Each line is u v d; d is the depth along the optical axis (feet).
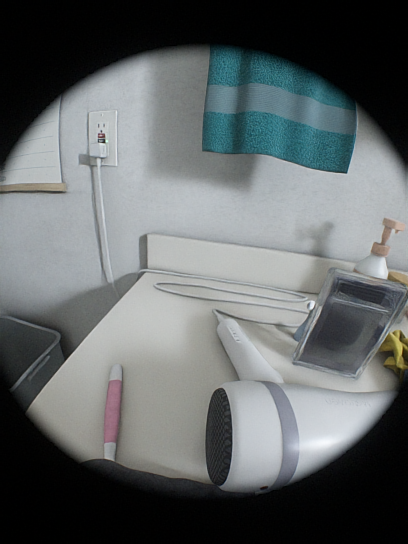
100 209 1.529
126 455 0.507
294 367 0.870
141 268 1.707
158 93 1.141
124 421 0.600
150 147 1.294
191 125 1.206
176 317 1.115
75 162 1.392
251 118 0.892
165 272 1.568
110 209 1.519
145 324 1.039
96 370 0.758
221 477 0.352
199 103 1.144
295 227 1.392
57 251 1.757
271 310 1.266
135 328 1.004
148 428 0.591
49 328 2.257
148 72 1.084
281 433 0.374
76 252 1.731
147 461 0.501
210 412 0.528
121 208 1.505
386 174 1.141
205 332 1.030
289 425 0.385
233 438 0.372
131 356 0.846
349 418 0.419
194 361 0.860
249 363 0.694
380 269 1.109
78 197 1.509
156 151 1.301
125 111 1.208
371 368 0.870
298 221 1.371
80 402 0.630
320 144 0.928
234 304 1.287
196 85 1.098
